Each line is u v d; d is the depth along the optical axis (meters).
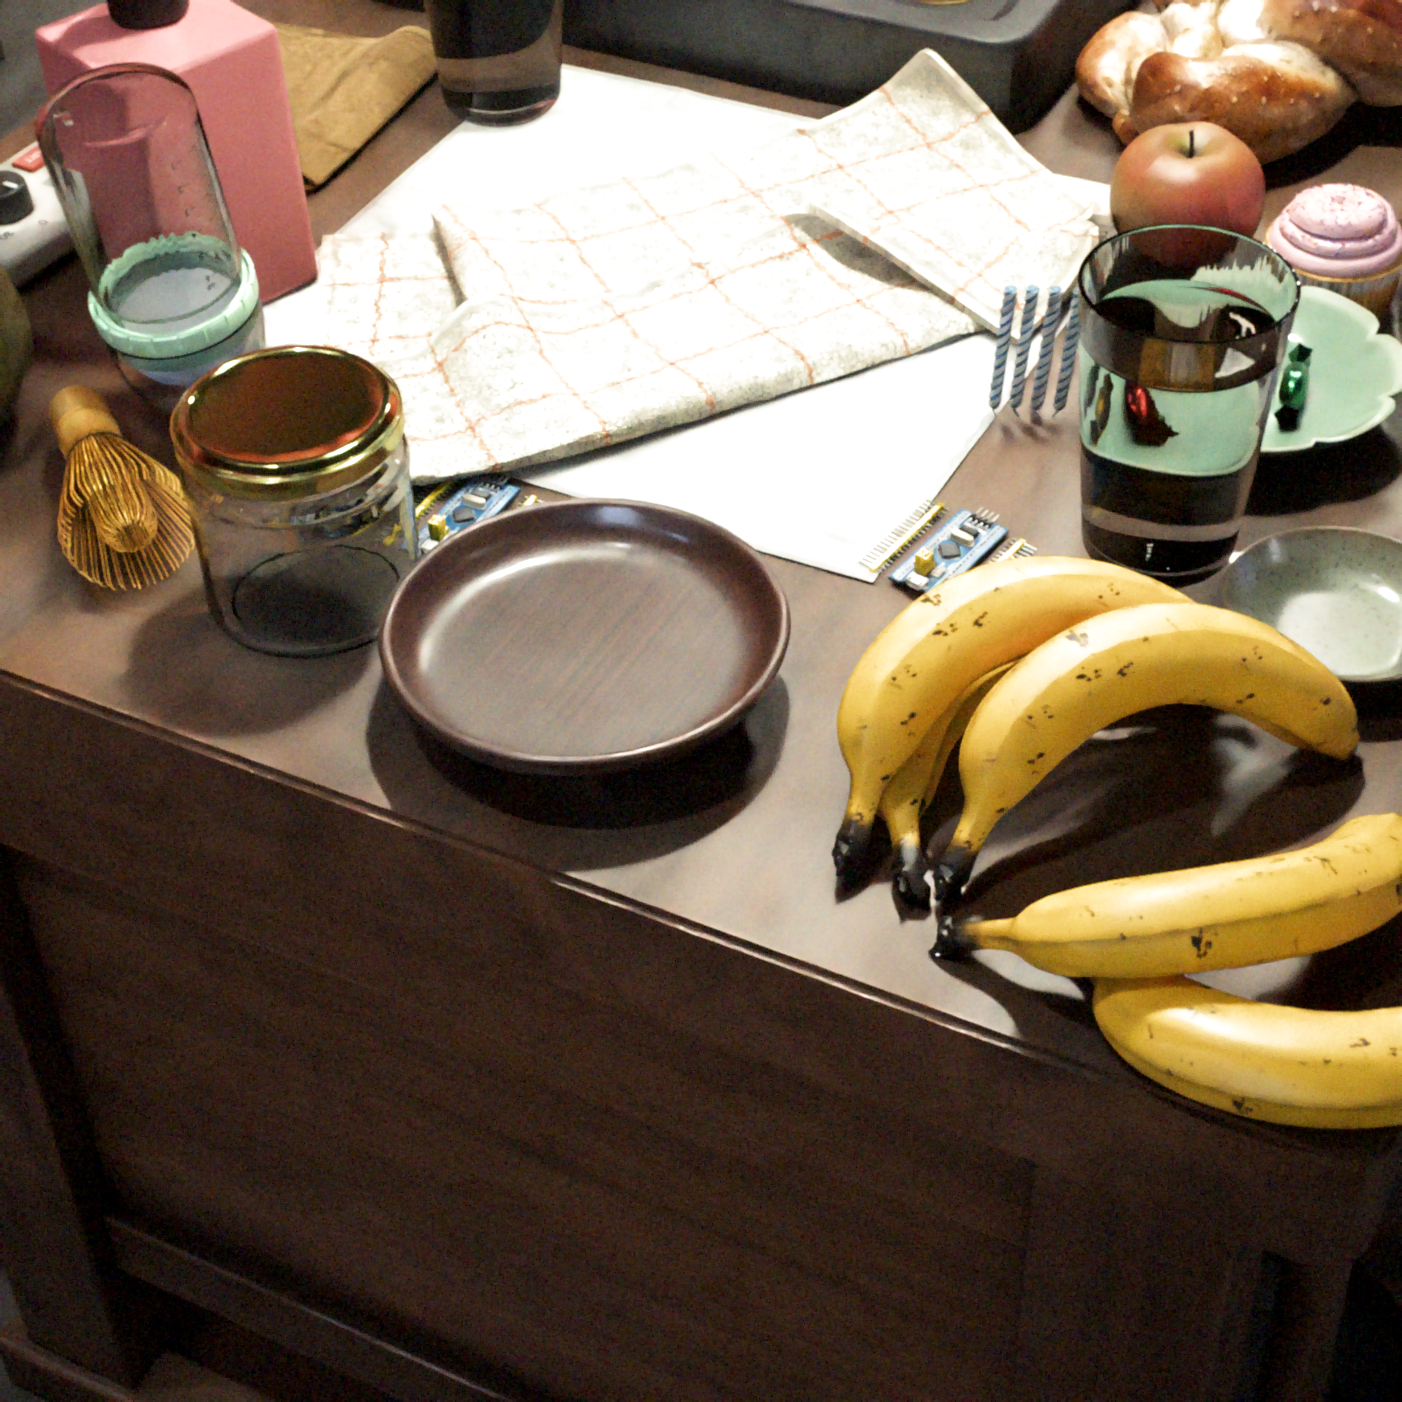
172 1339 1.515
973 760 0.826
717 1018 0.865
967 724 0.888
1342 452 1.028
